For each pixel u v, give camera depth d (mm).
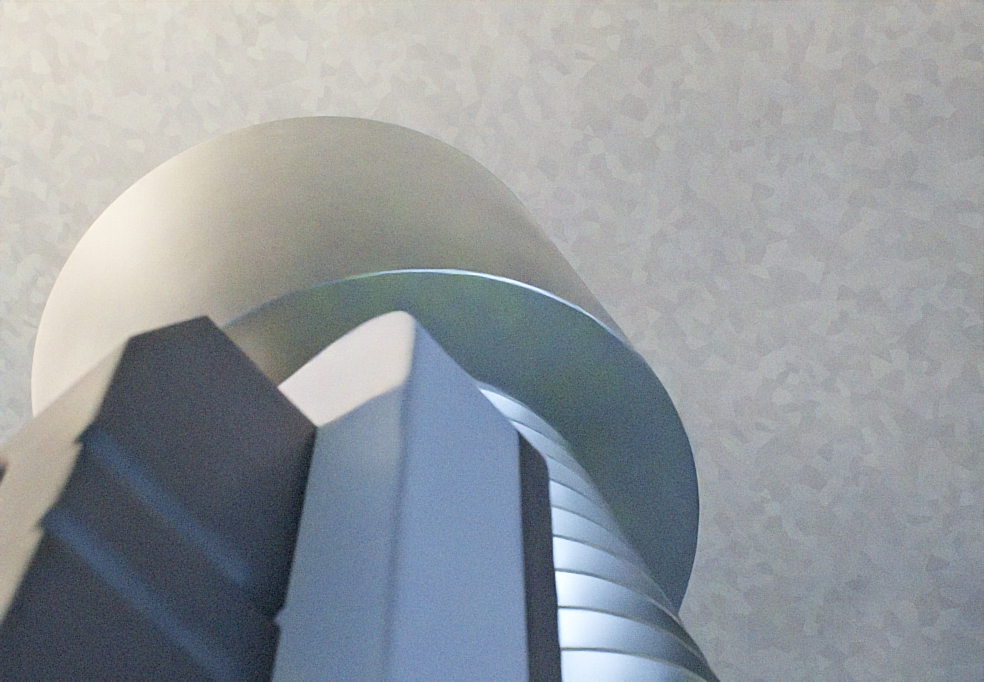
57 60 232
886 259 195
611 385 80
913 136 189
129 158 233
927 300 195
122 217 89
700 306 207
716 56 195
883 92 188
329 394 58
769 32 191
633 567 69
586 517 70
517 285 77
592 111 203
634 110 201
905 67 186
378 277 75
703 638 224
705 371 210
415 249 77
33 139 238
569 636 62
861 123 191
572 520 70
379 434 51
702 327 208
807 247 198
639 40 198
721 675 225
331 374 59
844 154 193
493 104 208
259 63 219
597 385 80
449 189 86
